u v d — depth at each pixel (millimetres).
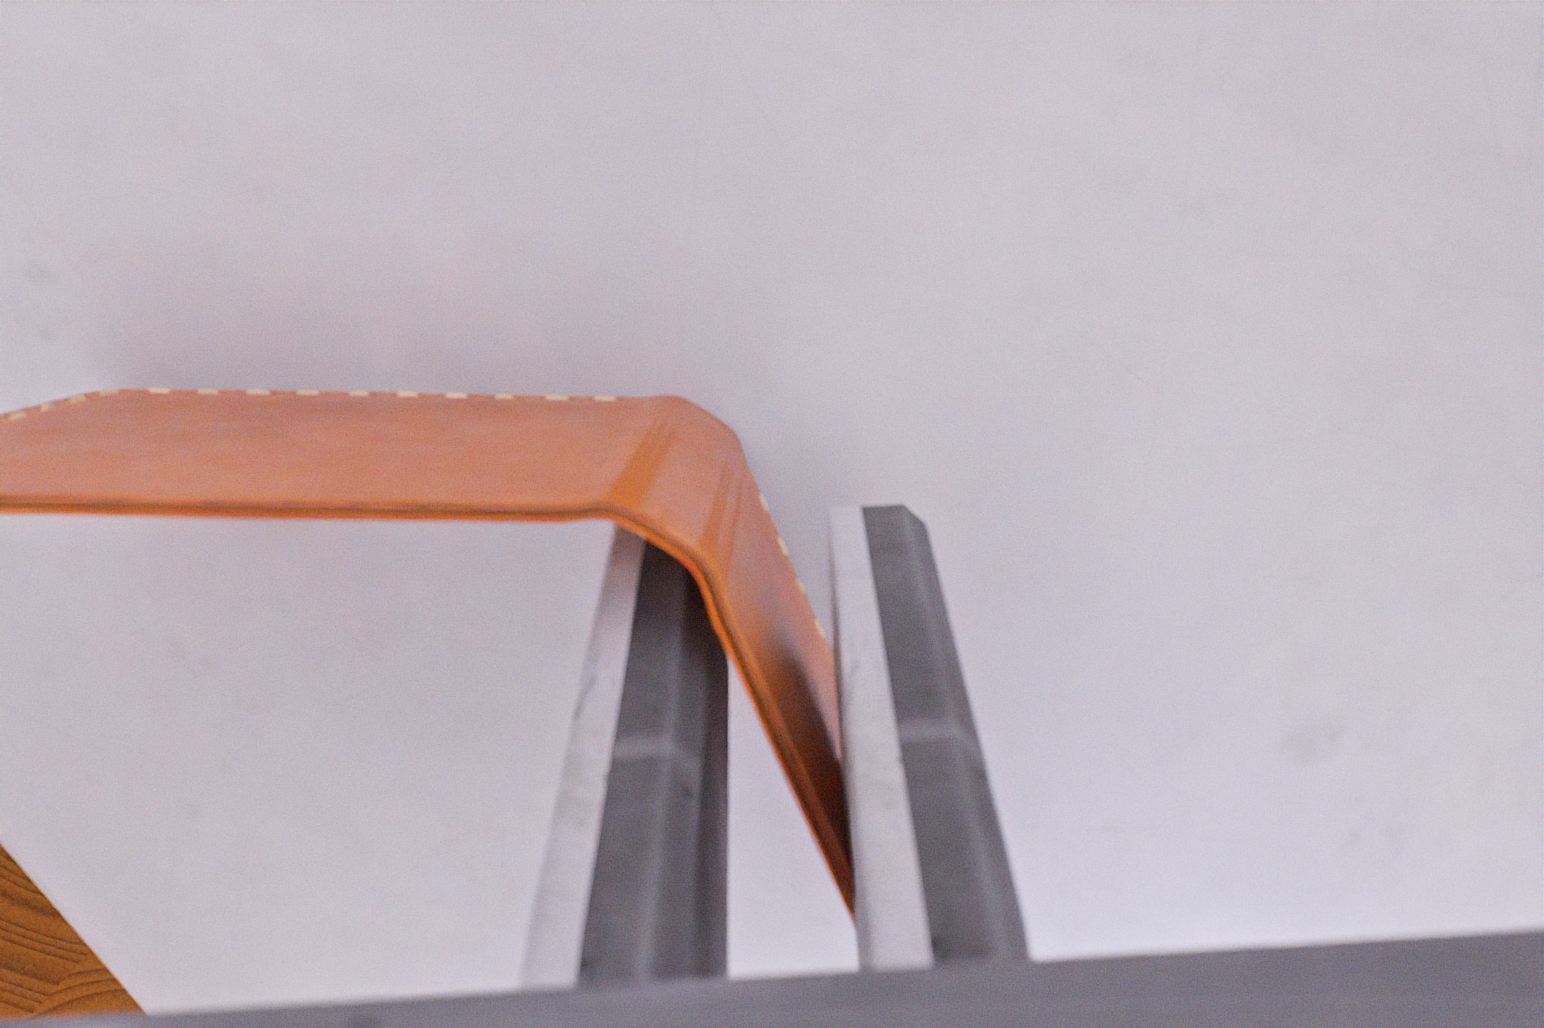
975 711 155
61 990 392
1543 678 155
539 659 153
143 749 155
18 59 137
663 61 138
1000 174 141
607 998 54
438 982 163
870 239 142
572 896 73
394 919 161
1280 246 143
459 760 156
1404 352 146
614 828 78
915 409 147
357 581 150
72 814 157
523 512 93
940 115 139
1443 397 147
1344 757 157
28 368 144
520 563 150
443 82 138
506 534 149
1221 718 156
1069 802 158
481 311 143
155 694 153
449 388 145
